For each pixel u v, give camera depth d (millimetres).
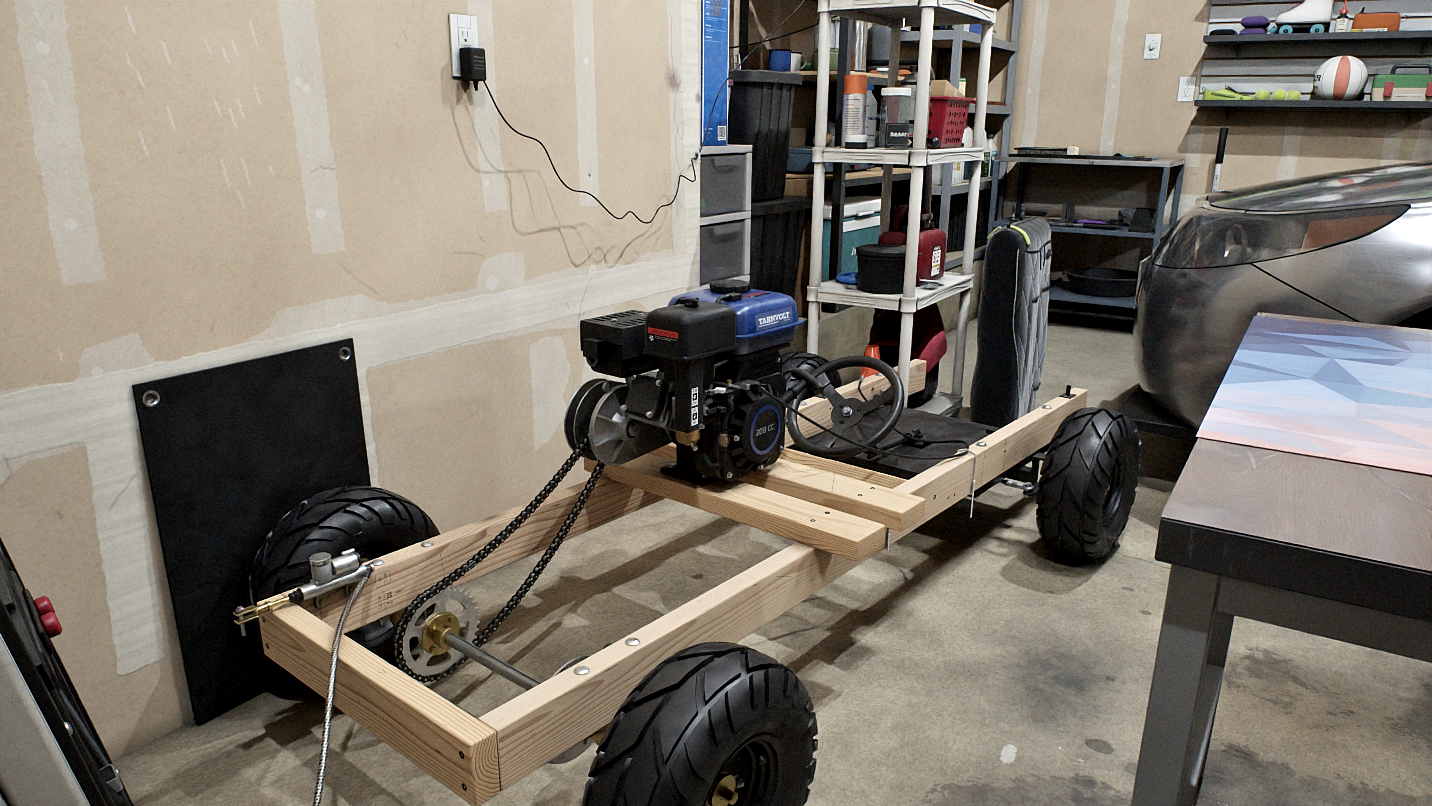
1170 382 2516
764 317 1717
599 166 2280
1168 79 4653
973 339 4517
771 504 1705
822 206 2754
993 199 4750
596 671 1254
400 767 1512
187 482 1534
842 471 2016
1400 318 2074
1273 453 749
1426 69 4092
